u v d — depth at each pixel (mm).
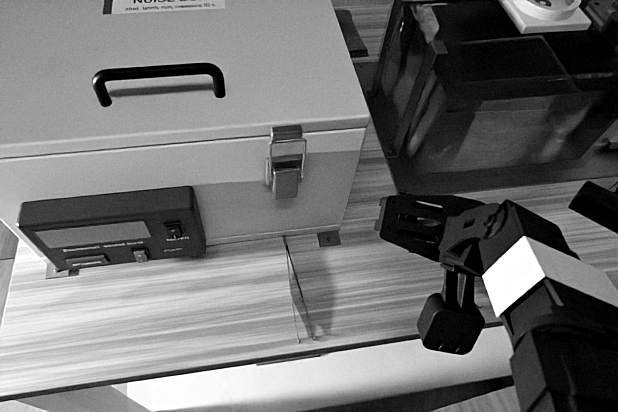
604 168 718
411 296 583
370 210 654
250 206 540
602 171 714
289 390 1048
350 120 438
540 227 298
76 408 624
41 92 429
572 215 670
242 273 587
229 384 1048
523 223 290
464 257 353
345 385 1062
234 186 499
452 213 422
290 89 450
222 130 420
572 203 335
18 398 507
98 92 407
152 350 526
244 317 555
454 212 422
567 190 696
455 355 1116
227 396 1033
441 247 370
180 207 465
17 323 534
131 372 510
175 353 525
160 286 571
